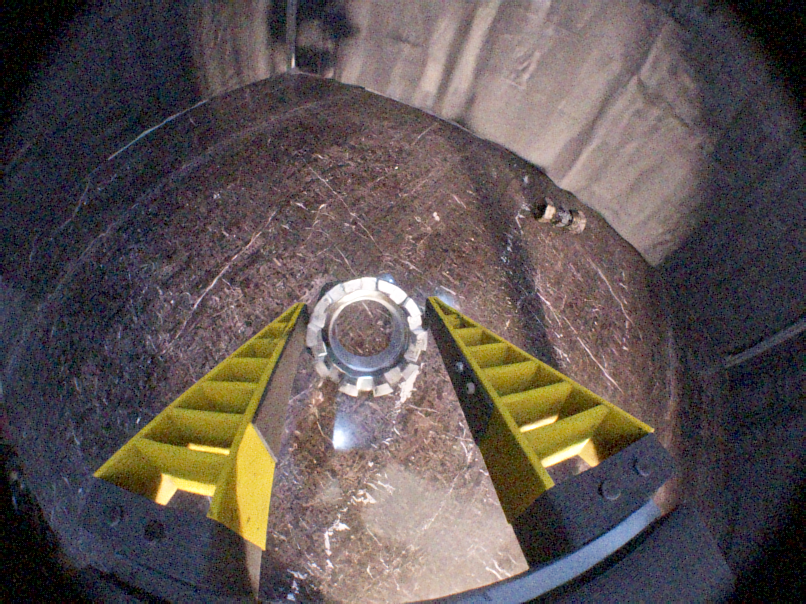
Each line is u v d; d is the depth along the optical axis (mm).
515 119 418
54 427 80
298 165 316
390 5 317
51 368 103
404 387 211
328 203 291
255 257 237
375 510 157
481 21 288
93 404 118
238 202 265
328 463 169
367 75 487
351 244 269
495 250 312
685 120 210
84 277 163
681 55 135
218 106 382
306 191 294
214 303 204
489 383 60
